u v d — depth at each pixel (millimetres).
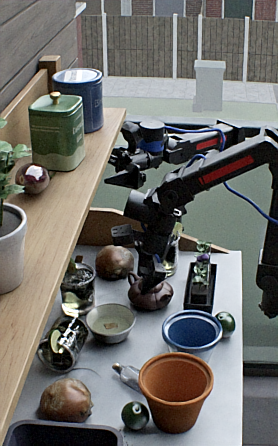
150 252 1393
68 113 1136
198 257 1440
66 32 1666
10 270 848
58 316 1432
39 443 1037
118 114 1456
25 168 1073
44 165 1196
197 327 1296
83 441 1027
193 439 1118
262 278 1364
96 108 1342
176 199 1312
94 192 1149
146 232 1393
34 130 1164
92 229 1661
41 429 1022
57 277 903
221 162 1259
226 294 1502
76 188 1138
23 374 738
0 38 1150
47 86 1427
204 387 1122
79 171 1198
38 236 998
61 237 996
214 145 1700
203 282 1417
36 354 1320
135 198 1358
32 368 1282
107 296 1498
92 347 1342
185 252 1659
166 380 1173
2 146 763
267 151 1206
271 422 2274
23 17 1278
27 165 1081
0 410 678
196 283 1420
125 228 1392
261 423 2272
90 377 1262
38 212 1064
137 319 1424
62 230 1014
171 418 1089
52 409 1133
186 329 1300
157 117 1947
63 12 1613
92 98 1322
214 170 1271
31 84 1314
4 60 1187
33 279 898
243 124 1900
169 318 1272
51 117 1140
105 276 1547
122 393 1223
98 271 1554
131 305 1468
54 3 1514
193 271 1569
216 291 1512
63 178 1173
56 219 1044
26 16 1298
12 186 822
